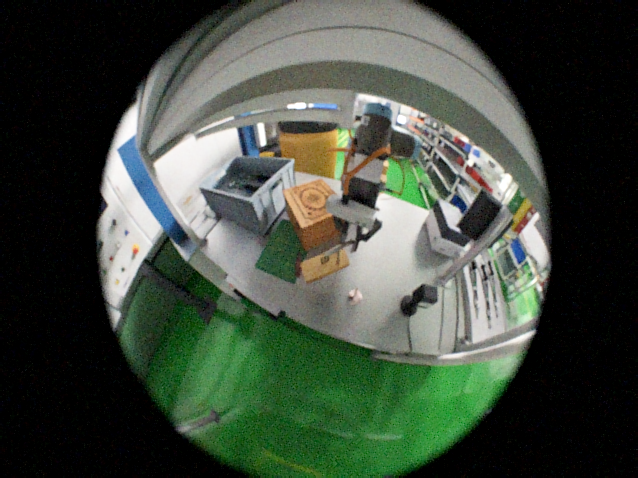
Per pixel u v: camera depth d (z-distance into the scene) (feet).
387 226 2.439
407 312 1.473
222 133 4.287
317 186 2.269
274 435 1.466
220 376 2.290
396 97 0.377
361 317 1.504
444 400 1.626
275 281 1.752
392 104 12.318
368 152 0.702
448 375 2.180
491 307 1.223
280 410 2.053
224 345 2.959
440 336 1.216
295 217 1.845
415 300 1.273
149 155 0.621
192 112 0.225
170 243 3.027
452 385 1.872
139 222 1.735
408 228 2.435
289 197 2.059
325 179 3.348
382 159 0.724
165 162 2.286
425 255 2.055
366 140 0.678
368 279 1.814
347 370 2.925
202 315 3.336
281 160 2.505
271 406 2.090
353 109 0.594
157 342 1.888
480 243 1.013
